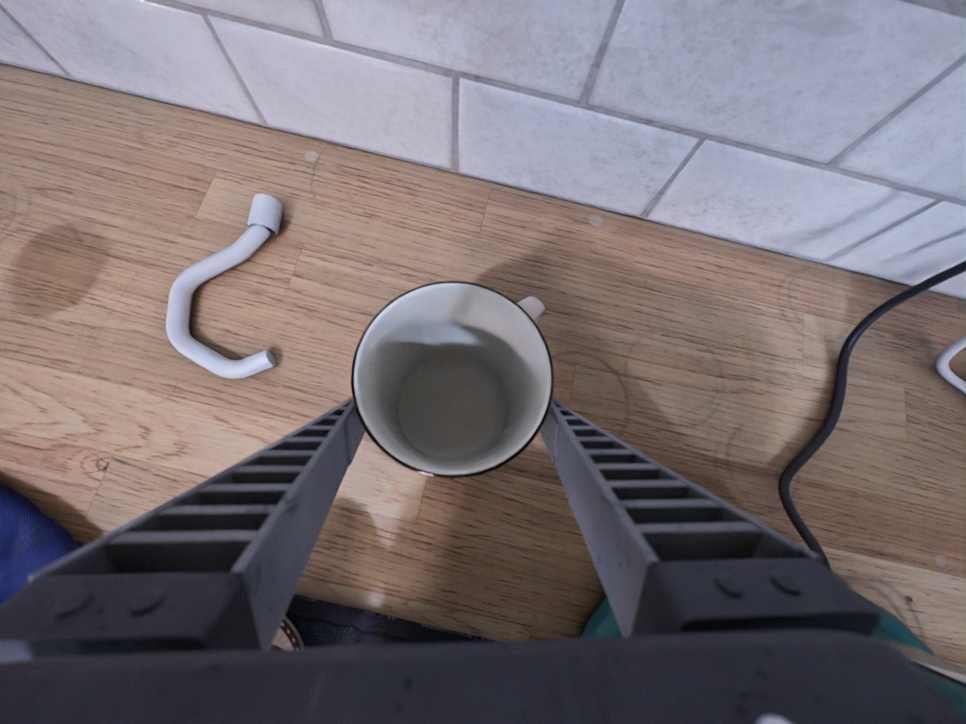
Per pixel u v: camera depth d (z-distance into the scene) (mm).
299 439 120
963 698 118
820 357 280
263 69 241
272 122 283
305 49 223
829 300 292
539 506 241
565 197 291
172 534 79
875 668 51
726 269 292
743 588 70
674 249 292
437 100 237
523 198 293
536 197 294
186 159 279
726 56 180
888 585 246
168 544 77
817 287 294
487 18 187
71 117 280
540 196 294
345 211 279
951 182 213
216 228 268
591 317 274
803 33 165
